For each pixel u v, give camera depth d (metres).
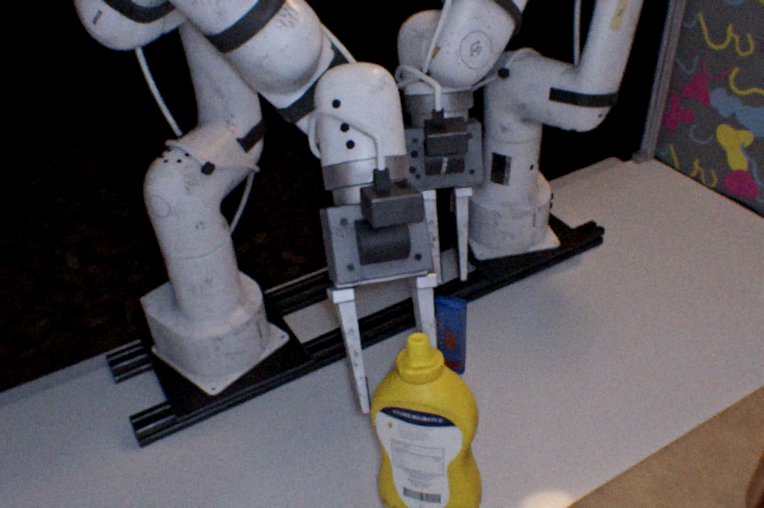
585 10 5.174
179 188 0.753
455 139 0.727
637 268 1.086
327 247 0.656
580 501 0.774
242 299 0.886
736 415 0.856
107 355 0.944
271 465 0.833
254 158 0.846
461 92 0.787
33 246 2.676
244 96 0.816
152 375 0.954
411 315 0.987
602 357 0.945
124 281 2.423
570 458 0.823
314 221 2.650
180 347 0.869
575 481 0.799
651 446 0.831
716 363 0.928
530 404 0.888
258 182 2.932
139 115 4.062
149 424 0.850
